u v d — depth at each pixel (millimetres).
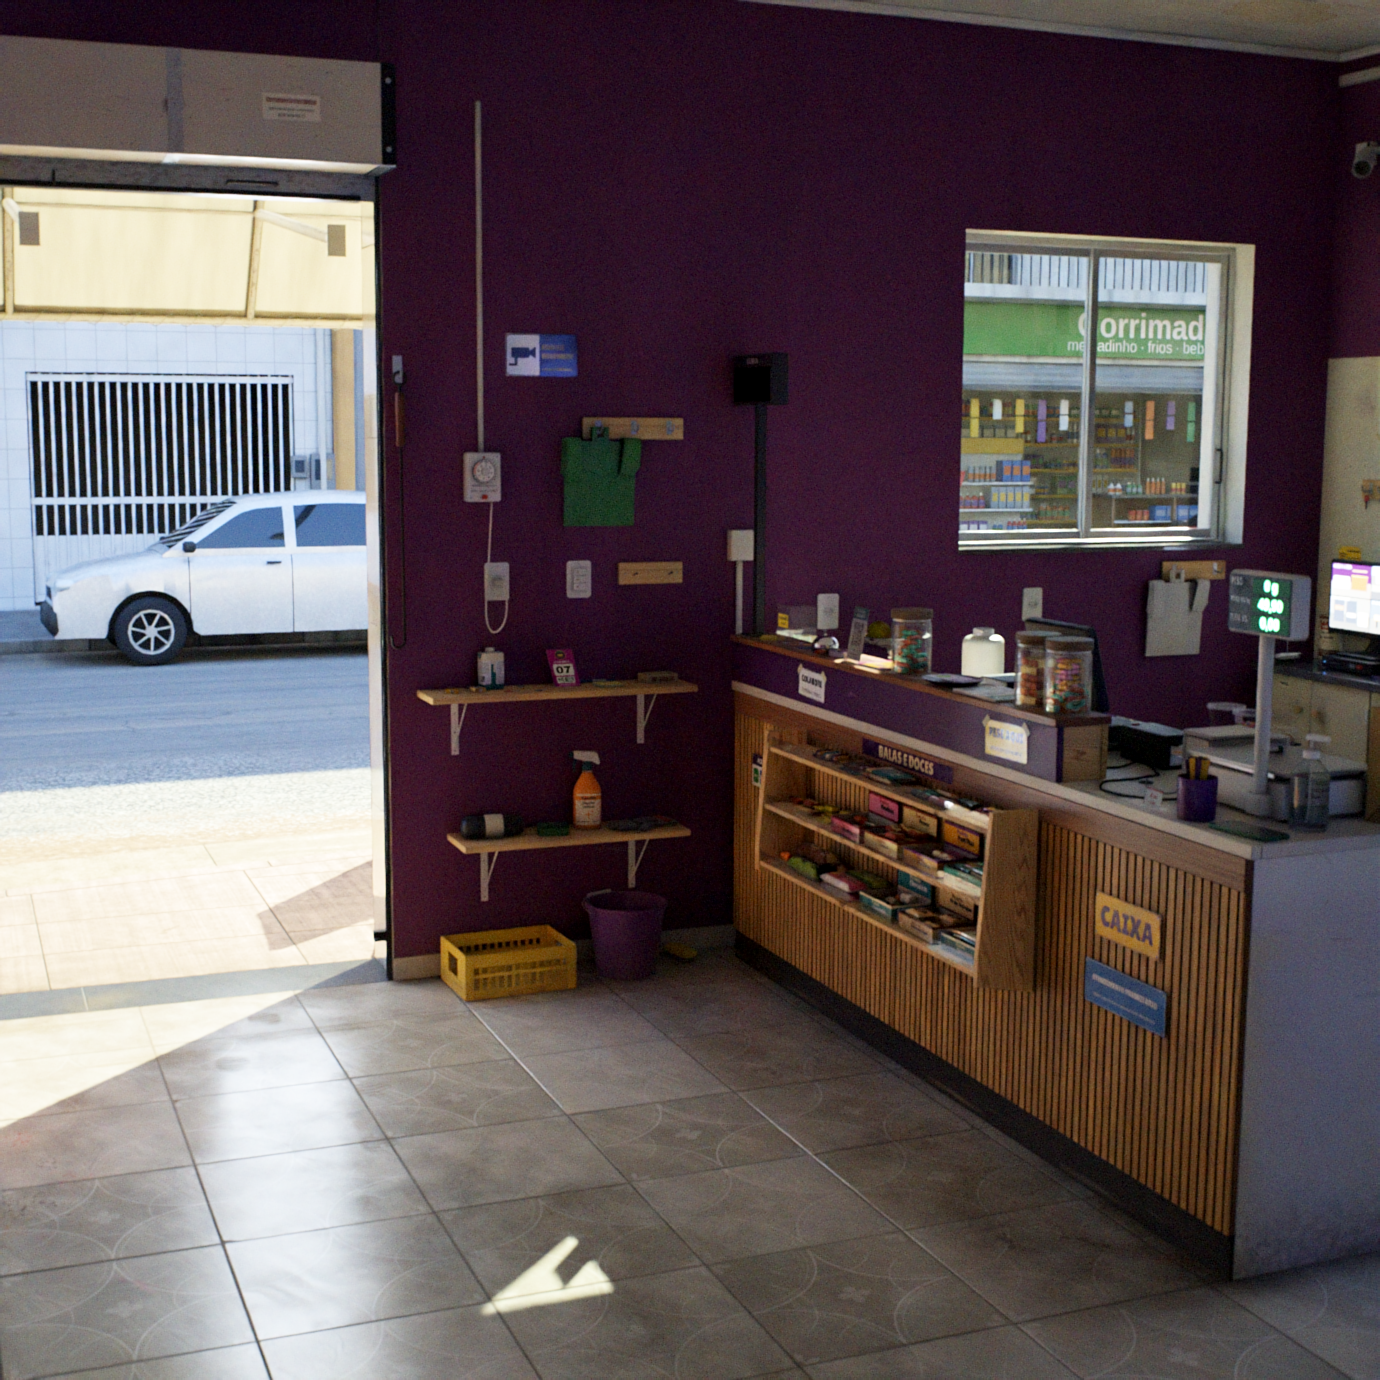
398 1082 4955
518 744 5926
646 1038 5327
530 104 5672
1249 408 6814
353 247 7314
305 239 7230
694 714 6141
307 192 5483
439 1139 4559
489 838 5802
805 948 5622
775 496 6148
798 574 6217
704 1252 3941
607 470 5879
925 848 4769
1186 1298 3736
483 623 5831
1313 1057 3814
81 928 6453
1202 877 3811
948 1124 4676
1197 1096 3862
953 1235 4029
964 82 6210
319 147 5222
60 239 6919
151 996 5686
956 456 6383
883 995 5161
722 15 5864
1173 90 6518
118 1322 3609
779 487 6150
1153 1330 3602
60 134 4964
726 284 5987
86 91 4974
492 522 5800
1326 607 6995
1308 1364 3468
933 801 4639
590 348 5845
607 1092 4891
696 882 6224
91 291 7110
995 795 4554
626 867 6122
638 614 6022
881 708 5084
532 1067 5079
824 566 6249
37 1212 4111
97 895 6911
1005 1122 4602
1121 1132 4124
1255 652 6968
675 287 5924
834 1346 3535
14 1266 3843
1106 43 6393
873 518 6295
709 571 6095
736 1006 5628
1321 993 3800
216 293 7283
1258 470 6865
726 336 6010
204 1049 5207
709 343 5992
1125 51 6426
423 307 5631
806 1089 4923
